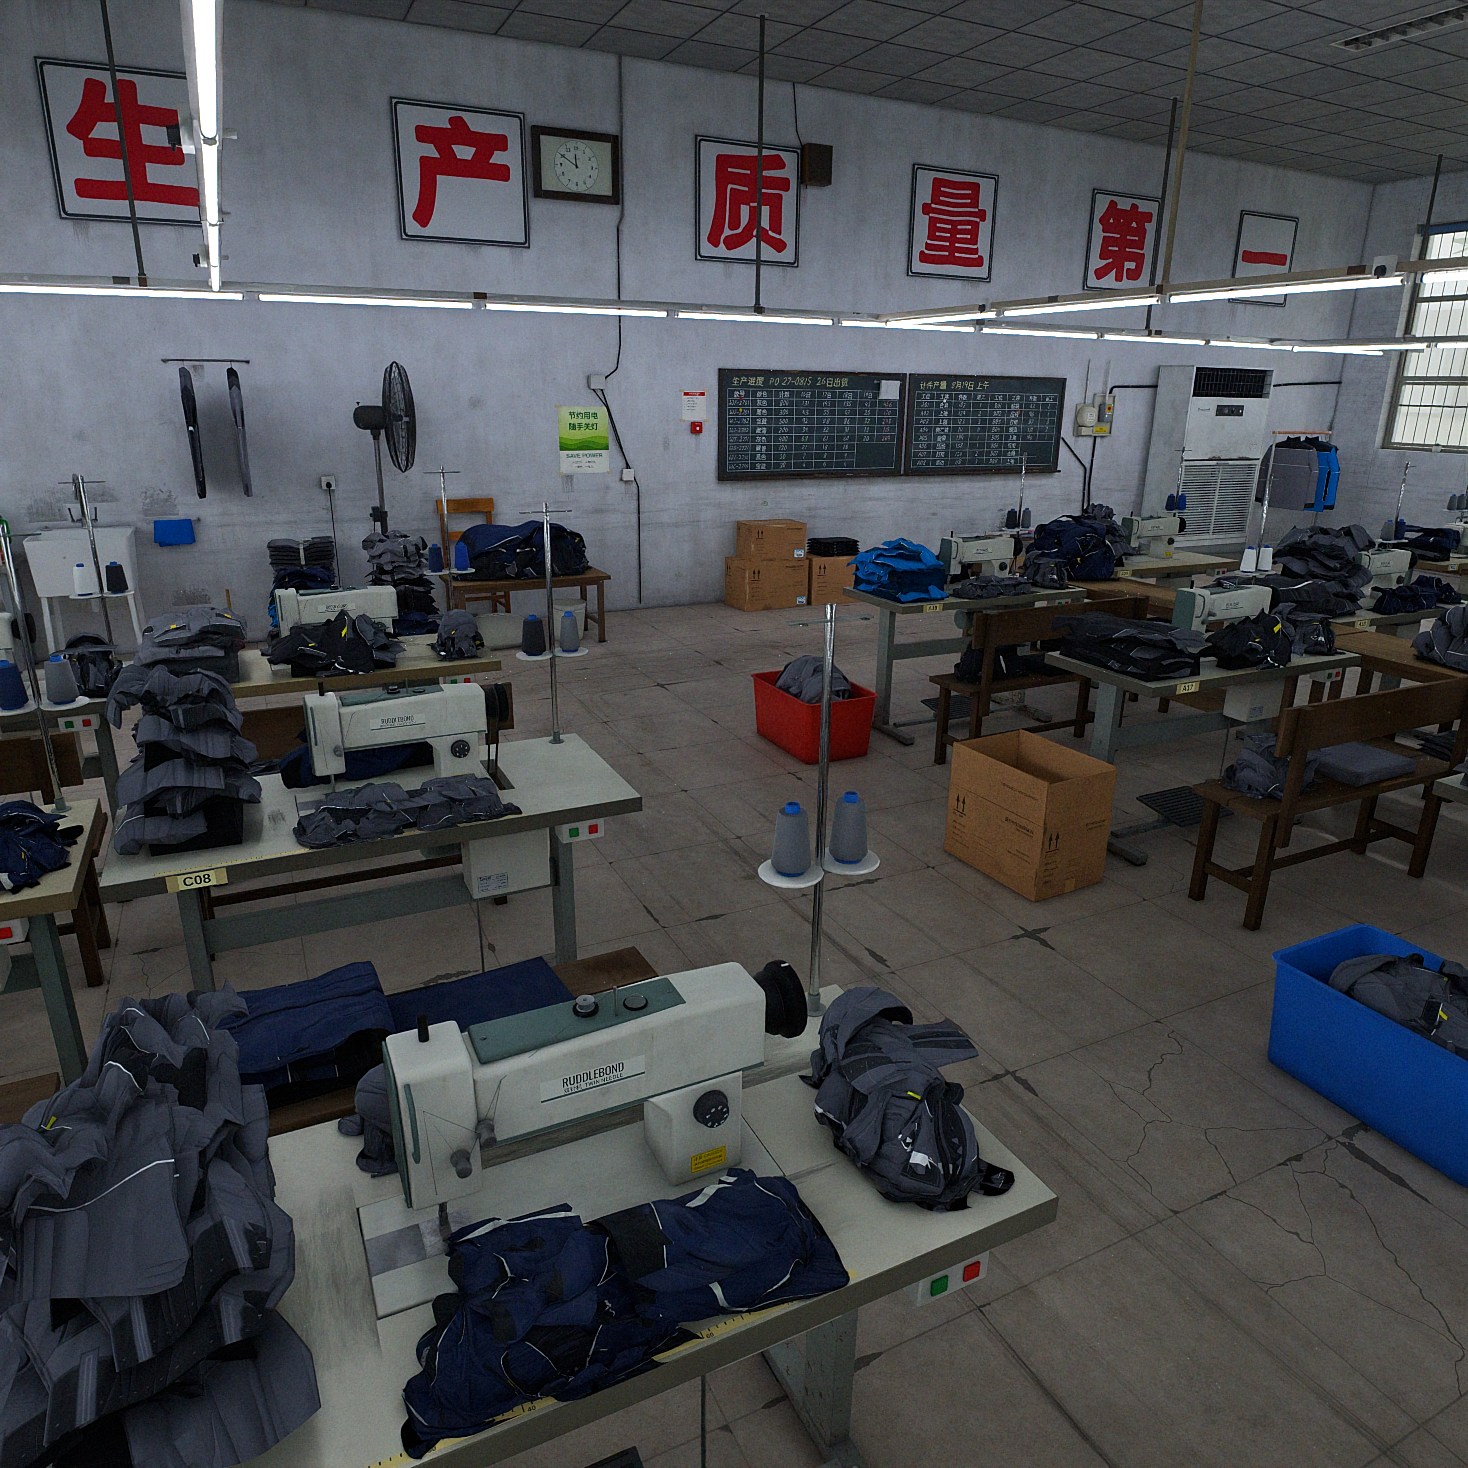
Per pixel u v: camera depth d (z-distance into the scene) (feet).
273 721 9.977
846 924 11.365
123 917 11.271
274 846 7.419
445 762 8.368
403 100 21.698
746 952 10.770
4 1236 2.683
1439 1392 5.988
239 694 11.379
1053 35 21.655
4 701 7.521
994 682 15.572
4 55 18.623
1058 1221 7.276
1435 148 30.246
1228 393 33.296
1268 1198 7.493
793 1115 4.725
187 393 19.650
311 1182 4.273
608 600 27.201
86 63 19.150
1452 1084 7.526
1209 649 12.665
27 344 20.074
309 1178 4.295
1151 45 22.114
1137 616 16.157
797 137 25.798
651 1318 3.516
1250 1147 8.012
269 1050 6.009
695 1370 3.569
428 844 7.727
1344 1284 6.749
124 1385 2.840
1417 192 34.151
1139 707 19.475
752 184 25.602
